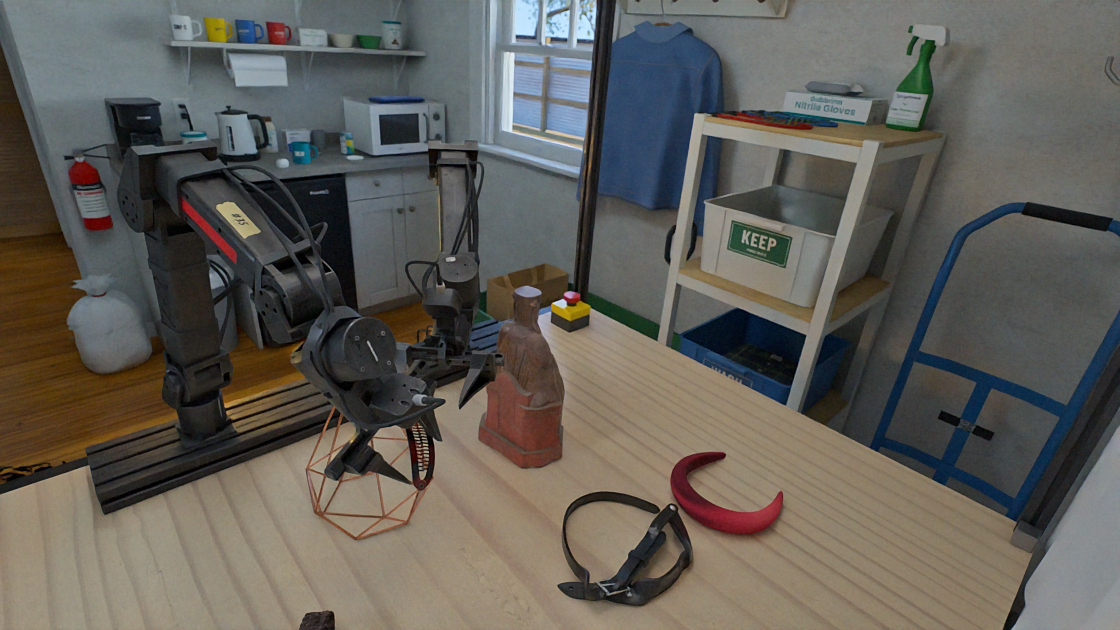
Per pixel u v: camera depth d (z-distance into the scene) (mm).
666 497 864
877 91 1574
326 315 557
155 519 764
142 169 613
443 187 941
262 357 2793
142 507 781
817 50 1661
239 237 584
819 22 1638
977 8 1372
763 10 1728
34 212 3982
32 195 3944
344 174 2817
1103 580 480
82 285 2469
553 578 721
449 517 801
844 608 708
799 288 1413
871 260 1699
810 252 1362
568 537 782
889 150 1220
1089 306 1360
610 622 671
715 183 1944
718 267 1569
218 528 757
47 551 708
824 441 1017
